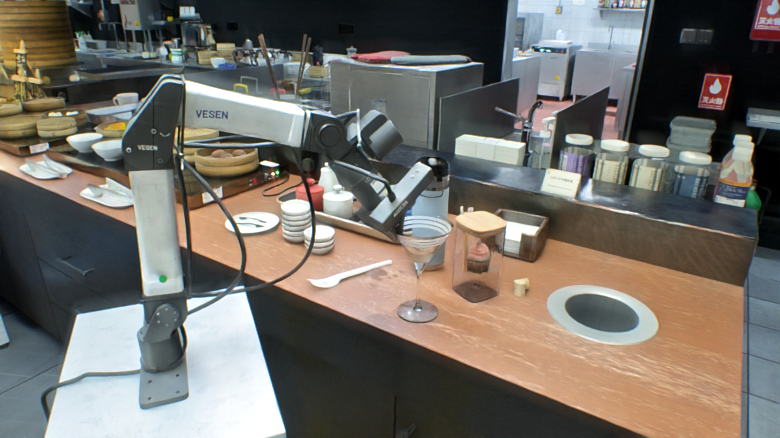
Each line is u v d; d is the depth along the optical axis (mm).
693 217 1184
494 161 1592
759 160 3160
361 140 807
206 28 5218
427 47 4214
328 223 1407
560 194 1314
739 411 764
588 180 1431
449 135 1781
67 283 1839
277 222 1380
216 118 700
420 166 800
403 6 4218
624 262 1224
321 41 4808
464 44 4025
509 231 1276
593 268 1194
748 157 1266
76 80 3127
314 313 1054
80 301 1820
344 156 802
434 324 972
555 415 797
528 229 1289
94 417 715
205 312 972
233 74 2715
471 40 3983
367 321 978
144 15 5766
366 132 803
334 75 1905
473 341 924
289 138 745
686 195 1348
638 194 1328
